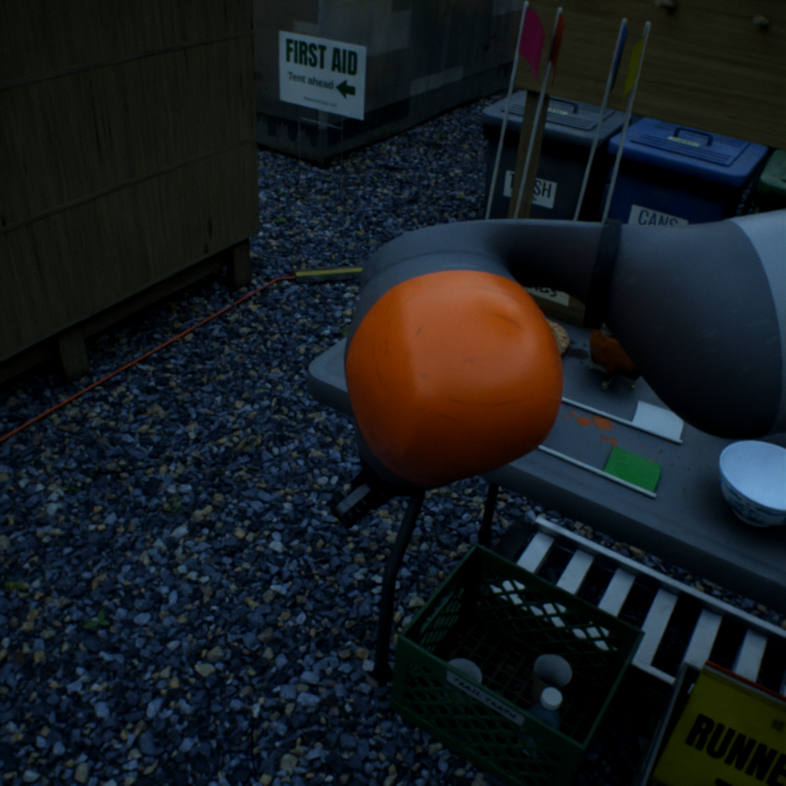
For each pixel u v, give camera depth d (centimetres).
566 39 118.5
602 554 168.6
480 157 412.8
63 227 196.3
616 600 160.1
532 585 143.3
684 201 245.6
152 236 225.1
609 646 138.9
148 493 186.9
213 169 236.7
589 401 104.5
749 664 147.9
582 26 116.2
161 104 209.0
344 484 194.7
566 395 105.3
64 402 213.3
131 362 231.3
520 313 41.5
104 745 133.3
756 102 107.5
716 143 253.8
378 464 51.8
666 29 109.6
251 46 230.3
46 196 188.3
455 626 158.1
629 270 43.4
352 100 312.4
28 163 180.3
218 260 265.4
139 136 206.7
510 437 40.4
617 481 90.6
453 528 183.6
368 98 393.8
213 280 279.5
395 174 383.1
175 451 201.7
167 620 156.7
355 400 45.1
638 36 112.3
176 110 214.6
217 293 272.0
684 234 42.2
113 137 199.3
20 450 197.5
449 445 40.3
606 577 171.3
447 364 38.8
